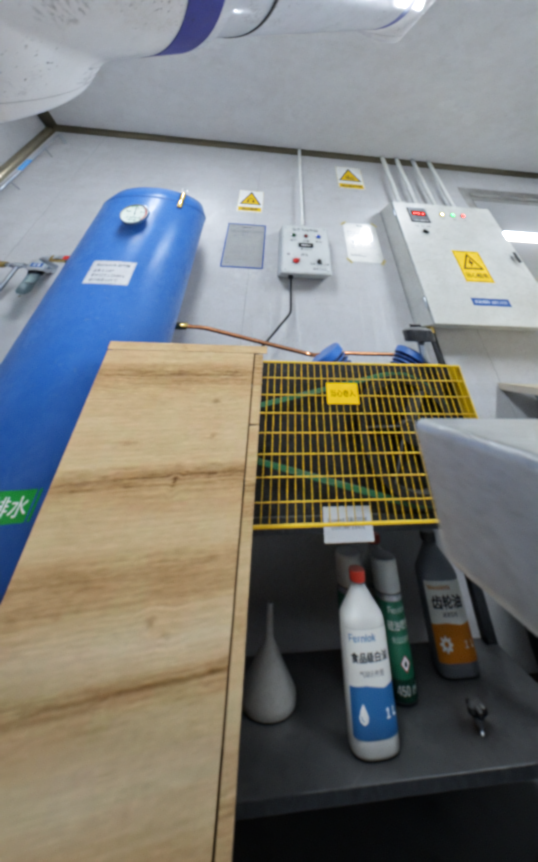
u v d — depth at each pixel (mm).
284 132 2156
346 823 545
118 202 1225
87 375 774
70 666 358
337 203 1984
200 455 521
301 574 845
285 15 261
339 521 707
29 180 1770
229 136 2210
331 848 517
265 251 1628
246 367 638
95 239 1087
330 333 1351
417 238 1645
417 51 1568
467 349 1382
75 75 171
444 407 885
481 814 560
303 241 1590
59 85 163
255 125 2098
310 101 1891
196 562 438
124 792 318
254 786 493
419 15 521
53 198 1696
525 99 1837
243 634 406
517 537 76
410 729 574
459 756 537
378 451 815
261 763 521
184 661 381
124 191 1298
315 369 943
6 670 346
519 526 76
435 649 696
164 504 469
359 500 702
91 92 1866
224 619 411
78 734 332
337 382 924
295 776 506
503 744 555
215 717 360
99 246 1055
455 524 94
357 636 615
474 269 1540
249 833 531
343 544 897
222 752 349
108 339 845
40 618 374
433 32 1476
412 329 1120
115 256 1022
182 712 357
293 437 813
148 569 422
